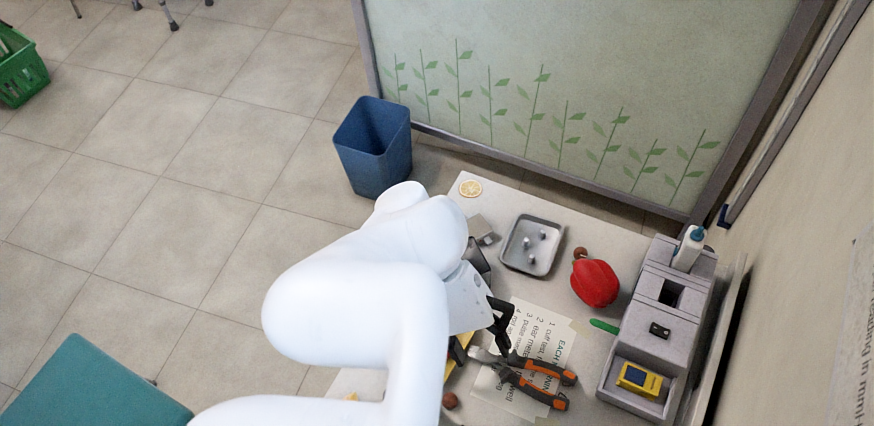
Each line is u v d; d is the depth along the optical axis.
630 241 1.131
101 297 1.998
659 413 0.923
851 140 0.748
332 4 2.803
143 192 2.239
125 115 2.474
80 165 2.335
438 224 0.612
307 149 2.313
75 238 2.139
